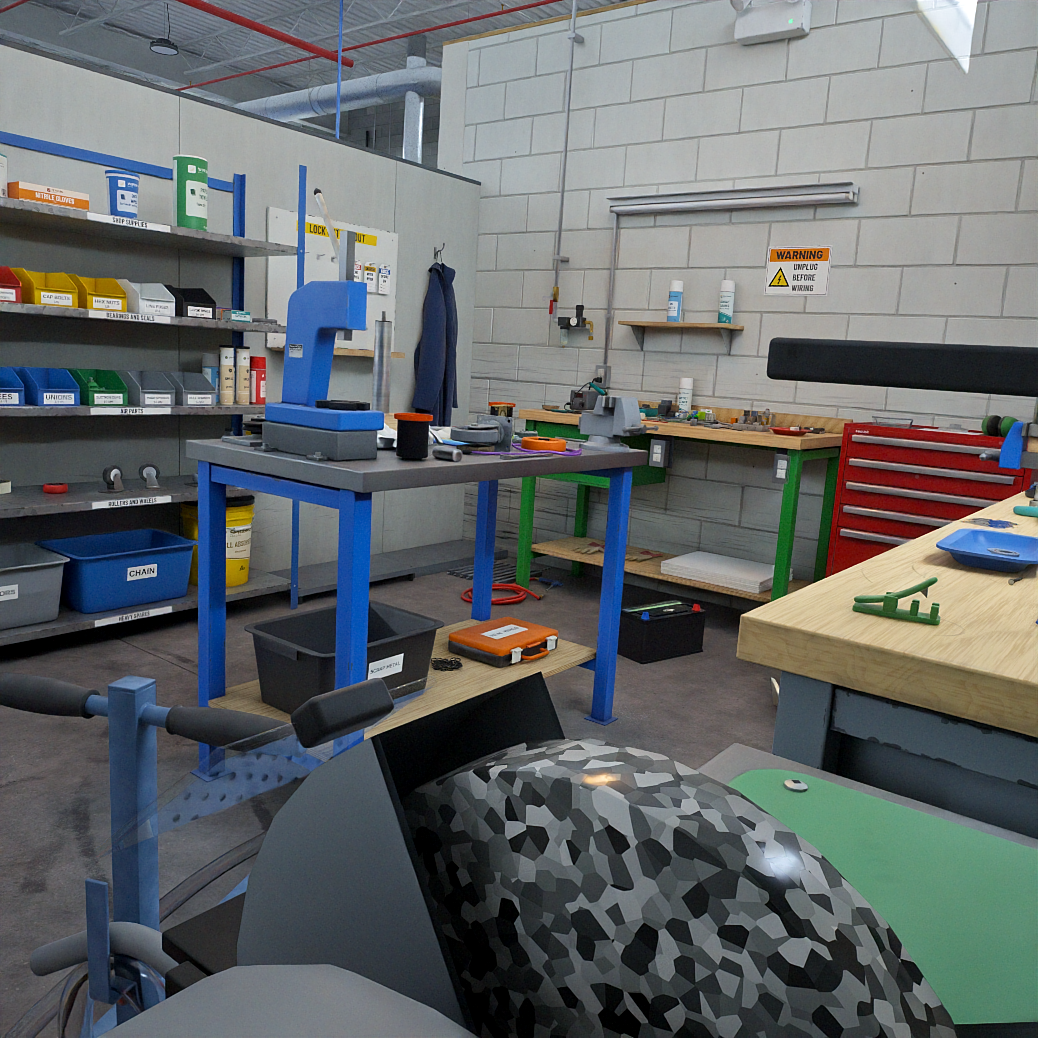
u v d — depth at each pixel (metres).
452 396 4.974
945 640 0.799
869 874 0.491
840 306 3.933
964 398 3.665
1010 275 3.518
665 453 3.909
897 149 3.724
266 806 2.212
